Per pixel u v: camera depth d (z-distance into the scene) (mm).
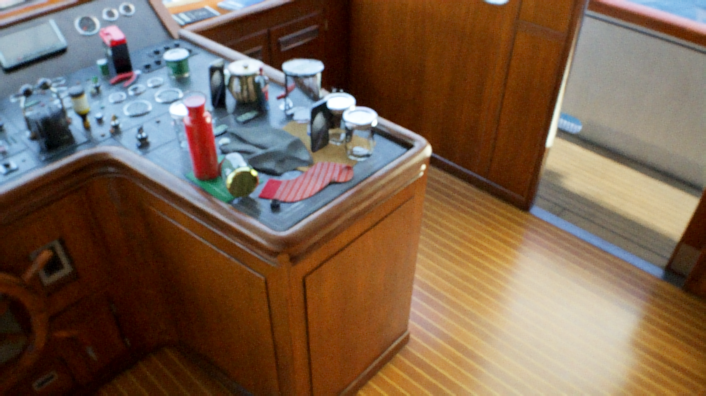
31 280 1552
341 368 1800
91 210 1625
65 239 1588
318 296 1473
